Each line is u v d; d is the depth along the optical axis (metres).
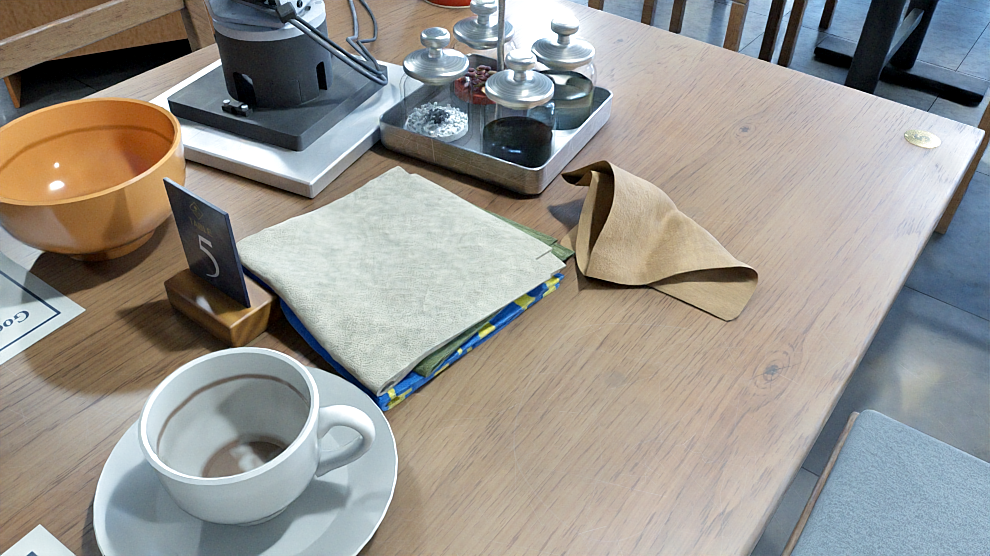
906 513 0.743
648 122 0.730
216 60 0.810
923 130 0.731
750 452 0.451
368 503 0.406
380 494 0.407
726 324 0.530
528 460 0.444
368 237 0.552
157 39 2.246
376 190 0.594
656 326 0.527
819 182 0.661
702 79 0.798
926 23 2.348
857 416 0.848
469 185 0.647
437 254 0.539
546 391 0.483
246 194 0.632
